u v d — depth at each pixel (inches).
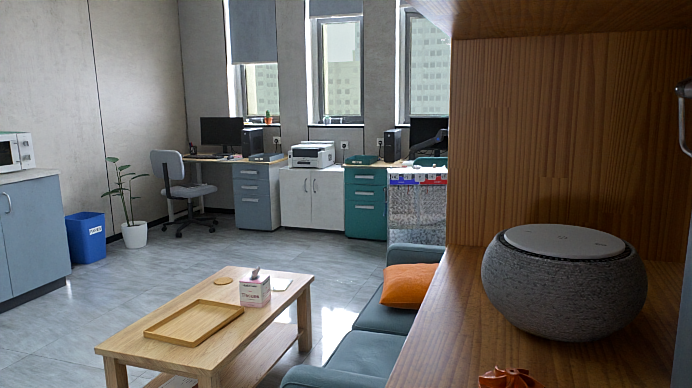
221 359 73.65
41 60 160.24
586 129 26.42
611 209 26.79
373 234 186.00
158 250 181.26
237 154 222.13
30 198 133.55
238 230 206.11
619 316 16.74
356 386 55.00
